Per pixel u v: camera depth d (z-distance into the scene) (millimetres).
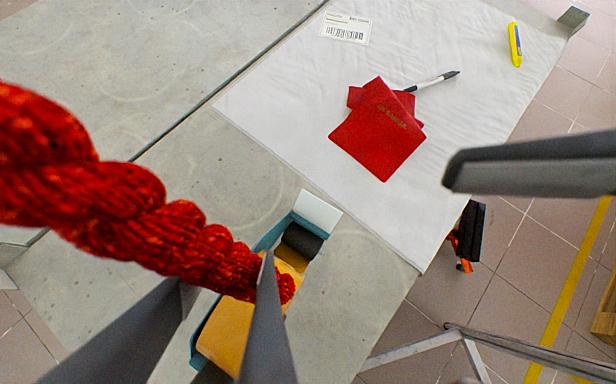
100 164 54
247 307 192
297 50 479
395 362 1180
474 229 1169
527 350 792
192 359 240
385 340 1211
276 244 353
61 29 484
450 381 1160
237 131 415
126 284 330
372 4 530
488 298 1288
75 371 60
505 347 885
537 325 1251
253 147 405
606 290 1307
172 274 79
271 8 519
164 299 89
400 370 1170
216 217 364
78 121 51
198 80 449
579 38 1967
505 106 445
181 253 78
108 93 435
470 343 1093
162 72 454
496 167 51
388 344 1205
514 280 1323
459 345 1211
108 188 52
